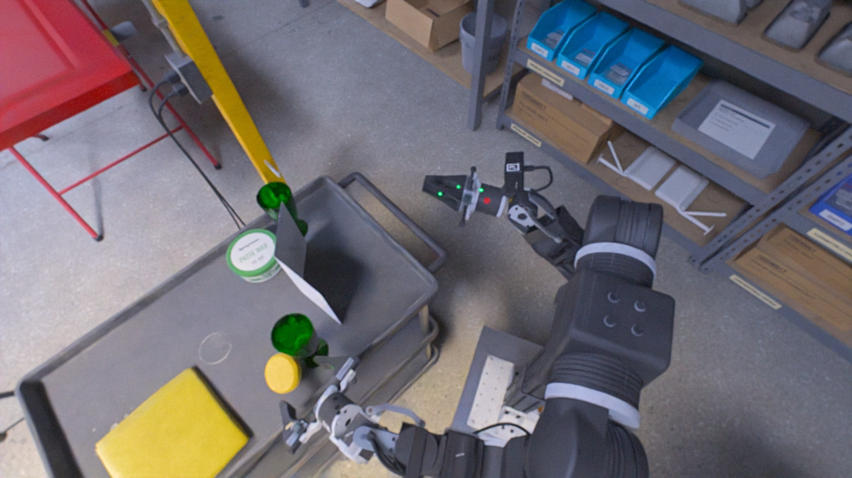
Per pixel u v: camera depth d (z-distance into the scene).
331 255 0.950
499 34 2.119
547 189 2.058
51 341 1.692
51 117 1.157
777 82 1.171
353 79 2.499
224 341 0.850
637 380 0.446
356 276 0.922
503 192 0.734
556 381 0.464
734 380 1.582
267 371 0.768
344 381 0.695
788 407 1.531
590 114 1.880
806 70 1.124
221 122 2.325
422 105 2.376
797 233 1.610
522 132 2.137
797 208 1.344
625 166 1.975
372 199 2.039
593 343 0.439
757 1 1.252
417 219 1.976
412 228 0.964
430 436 0.586
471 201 0.756
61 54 1.265
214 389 0.802
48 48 1.281
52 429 0.768
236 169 2.148
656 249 0.521
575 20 1.849
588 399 0.424
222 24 2.803
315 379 0.809
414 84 2.469
